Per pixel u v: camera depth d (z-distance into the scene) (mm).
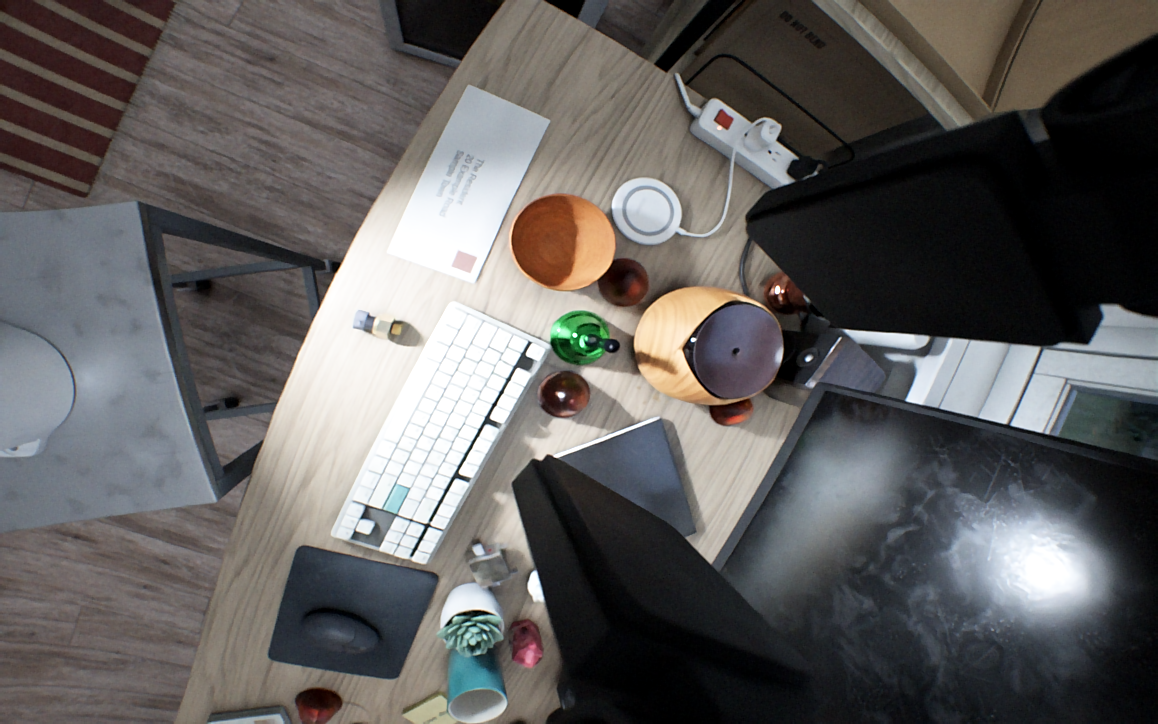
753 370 479
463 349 481
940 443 289
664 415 601
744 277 587
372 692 566
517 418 543
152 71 834
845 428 371
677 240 553
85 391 374
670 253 554
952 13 419
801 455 402
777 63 611
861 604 285
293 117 960
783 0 489
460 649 491
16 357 323
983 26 437
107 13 786
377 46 975
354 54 964
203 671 487
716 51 640
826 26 501
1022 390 491
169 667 1135
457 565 561
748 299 464
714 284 581
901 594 264
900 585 268
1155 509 170
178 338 416
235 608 486
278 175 983
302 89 950
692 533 647
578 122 486
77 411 374
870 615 275
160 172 893
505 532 571
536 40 451
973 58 442
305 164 997
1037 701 176
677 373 470
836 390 397
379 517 500
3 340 323
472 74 441
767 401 648
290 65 926
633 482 598
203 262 974
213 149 920
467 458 506
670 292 566
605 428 580
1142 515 173
